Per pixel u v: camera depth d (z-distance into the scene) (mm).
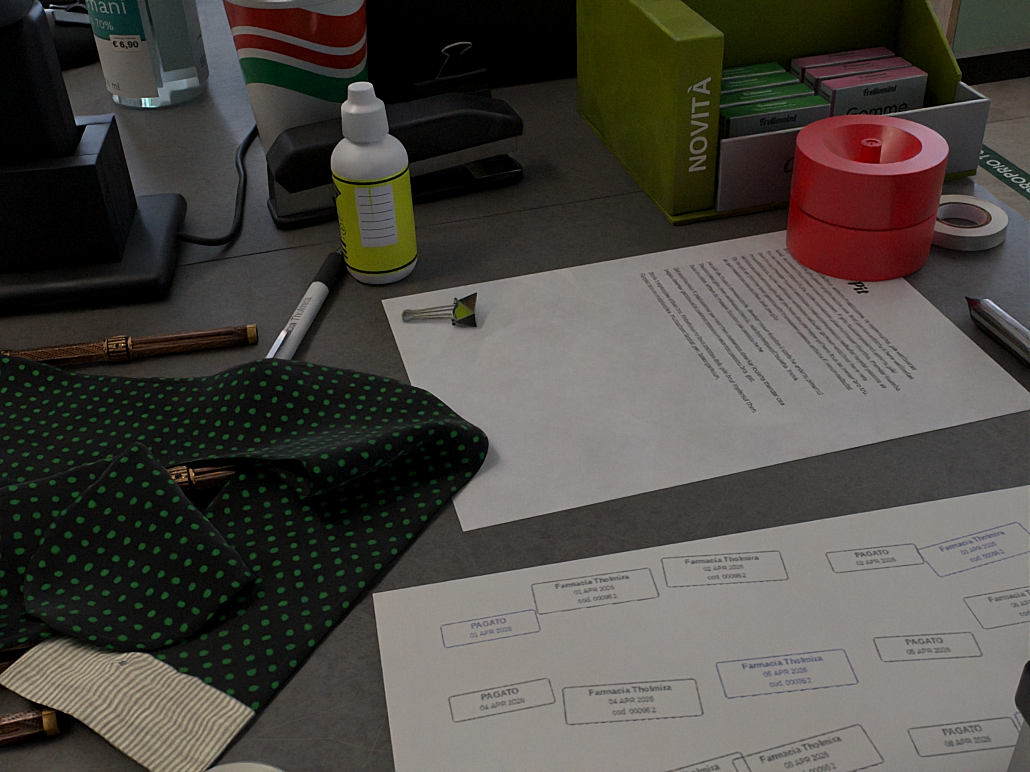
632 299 577
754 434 486
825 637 391
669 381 519
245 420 499
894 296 570
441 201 673
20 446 493
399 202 575
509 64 803
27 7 528
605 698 374
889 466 466
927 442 478
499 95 801
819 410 497
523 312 571
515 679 382
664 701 372
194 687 381
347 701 381
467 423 484
